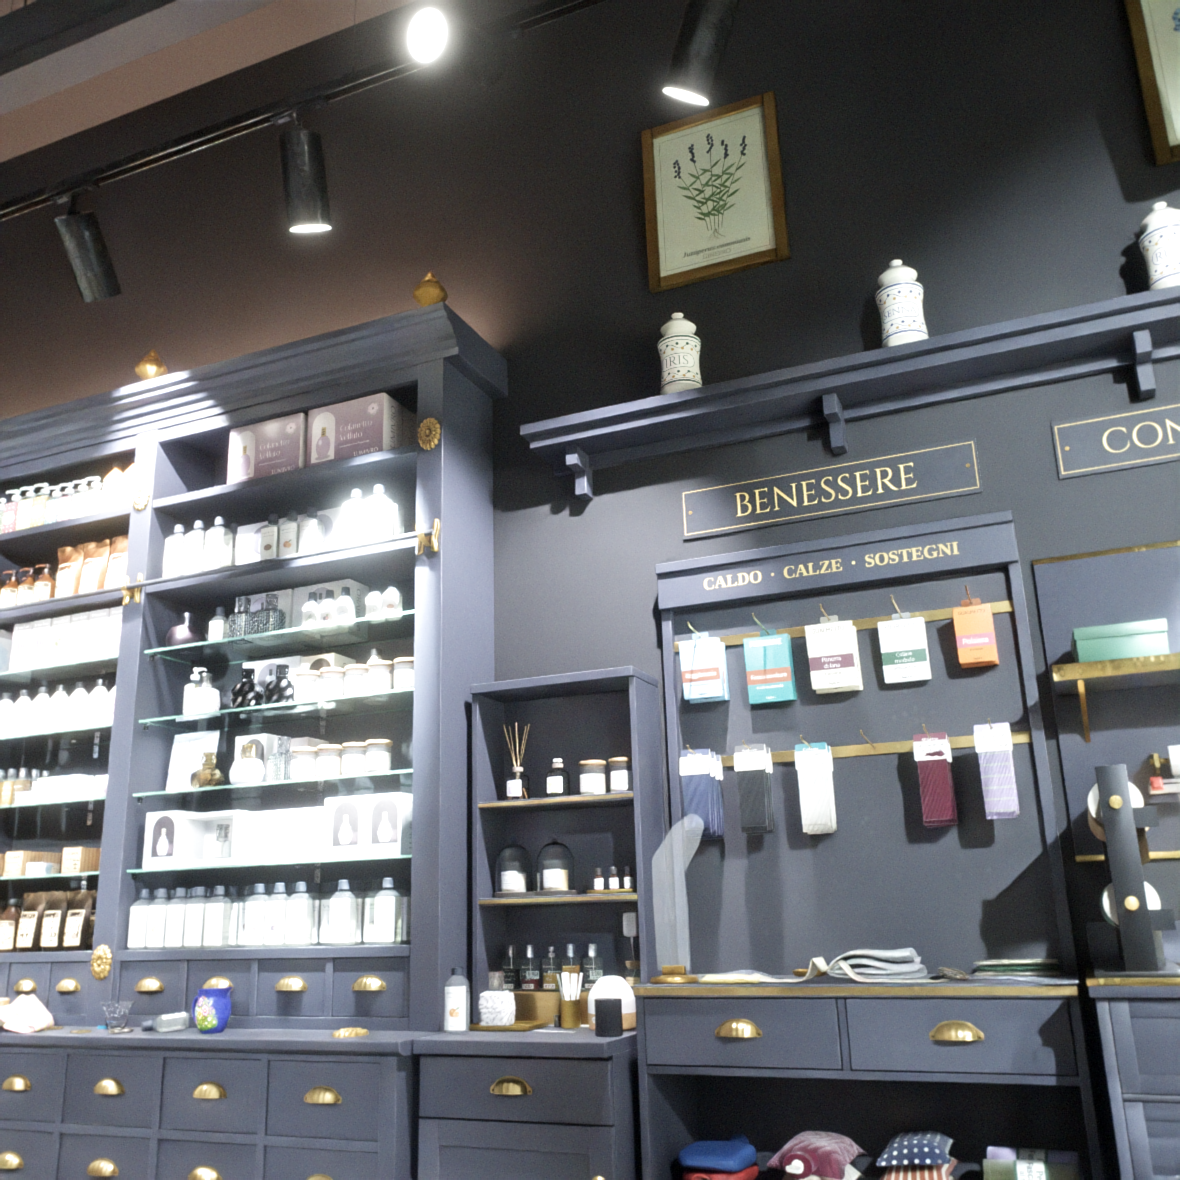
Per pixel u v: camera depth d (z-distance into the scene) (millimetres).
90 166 5232
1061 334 3058
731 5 2814
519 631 3708
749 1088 3056
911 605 3190
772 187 3696
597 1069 2748
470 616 3602
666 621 3451
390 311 4273
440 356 3670
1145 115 3284
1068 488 3116
